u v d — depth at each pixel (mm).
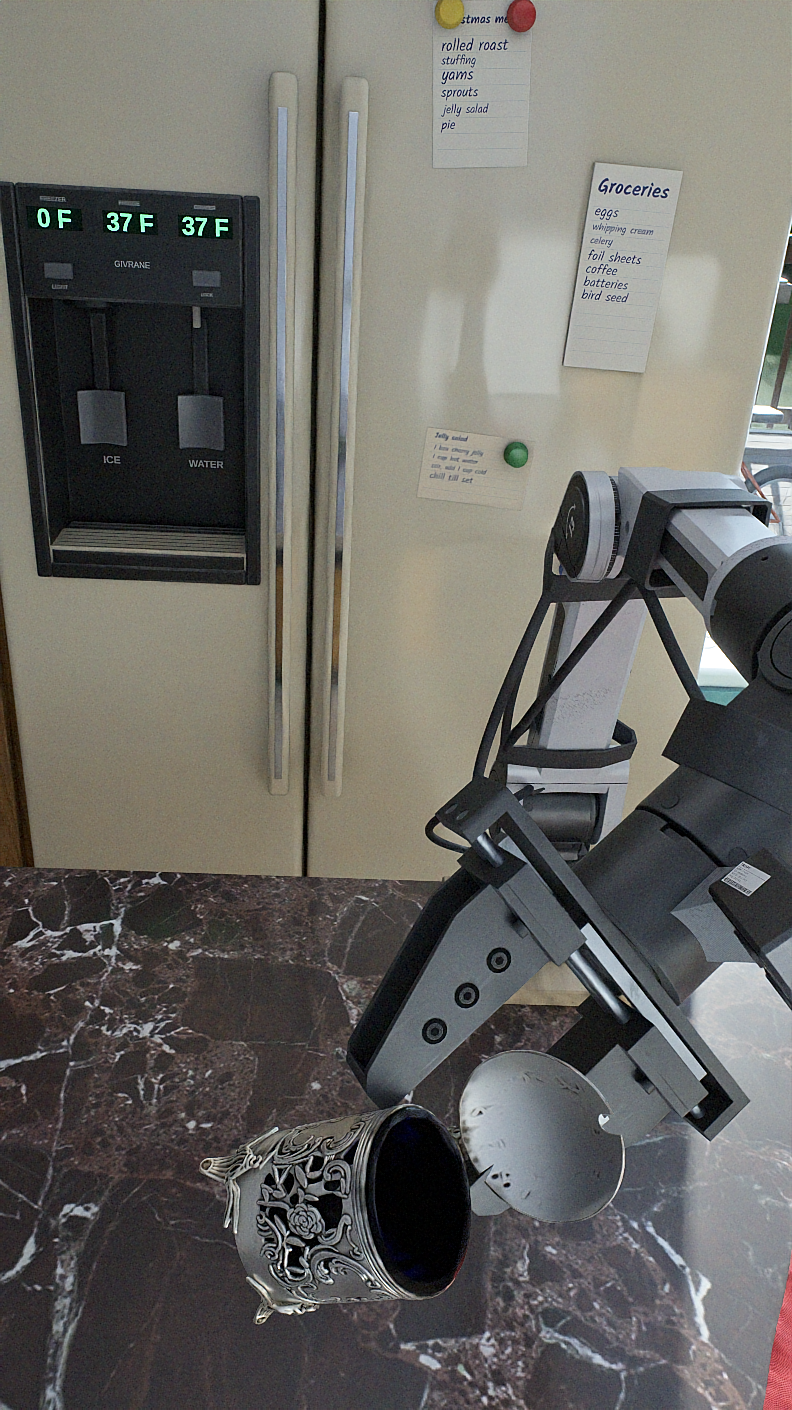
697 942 355
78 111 1144
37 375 1279
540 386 1288
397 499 1347
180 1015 825
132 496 1447
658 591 670
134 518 1461
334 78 1136
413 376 1279
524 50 1127
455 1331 622
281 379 1219
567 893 362
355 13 1109
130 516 1460
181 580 1384
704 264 1229
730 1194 712
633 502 577
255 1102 757
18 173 1169
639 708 1493
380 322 1250
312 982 864
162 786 1532
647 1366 610
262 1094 764
